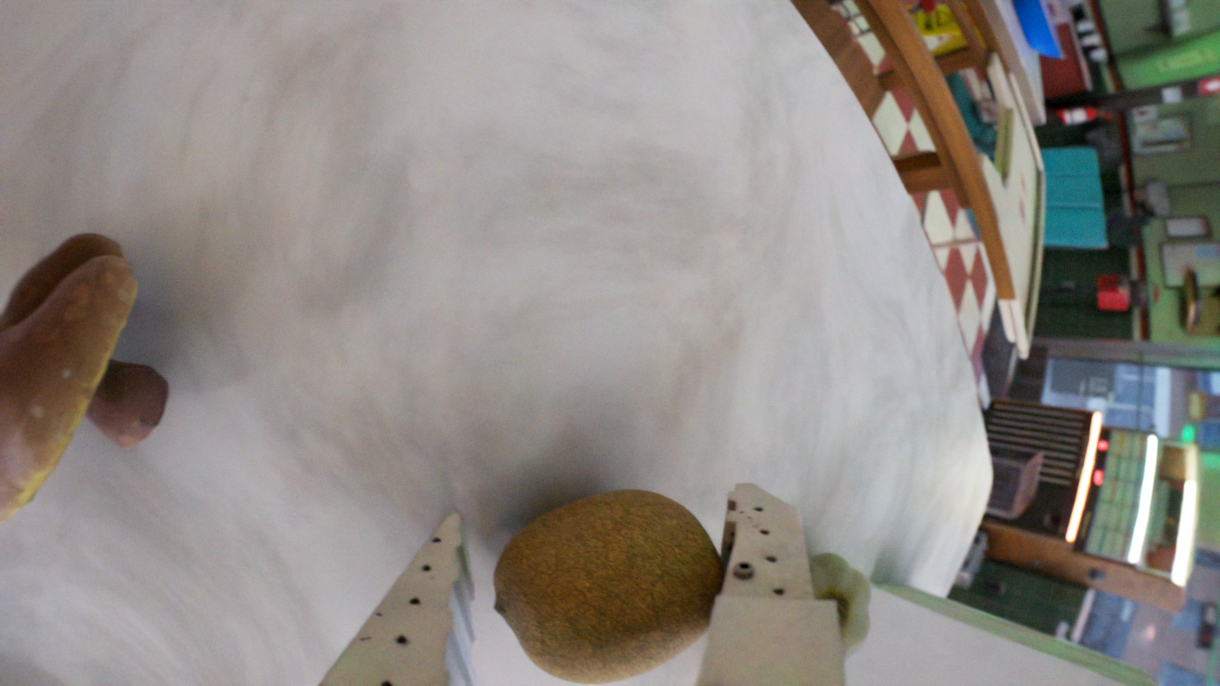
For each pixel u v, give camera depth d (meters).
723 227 0.137
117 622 0.055
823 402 0.165
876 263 0.181
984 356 2.152
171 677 0.060
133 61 0.053
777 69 0.149
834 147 0.165
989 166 0.351
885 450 0.194
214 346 0.074
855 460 0.180
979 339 2.102
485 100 0.101
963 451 0.257
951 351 0.231
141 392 0.055
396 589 0.068
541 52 0.106
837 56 0.547
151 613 0.060
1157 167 2.005
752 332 0.144
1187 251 1.700
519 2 0.101
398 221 0.094
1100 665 0.094
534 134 0.107
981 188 0.315
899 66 0.298
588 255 0.116
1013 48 0.467
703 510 0.139
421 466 0.099
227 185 0.072
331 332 0.088
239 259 0.076
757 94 0.143
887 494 0.199
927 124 0.324
